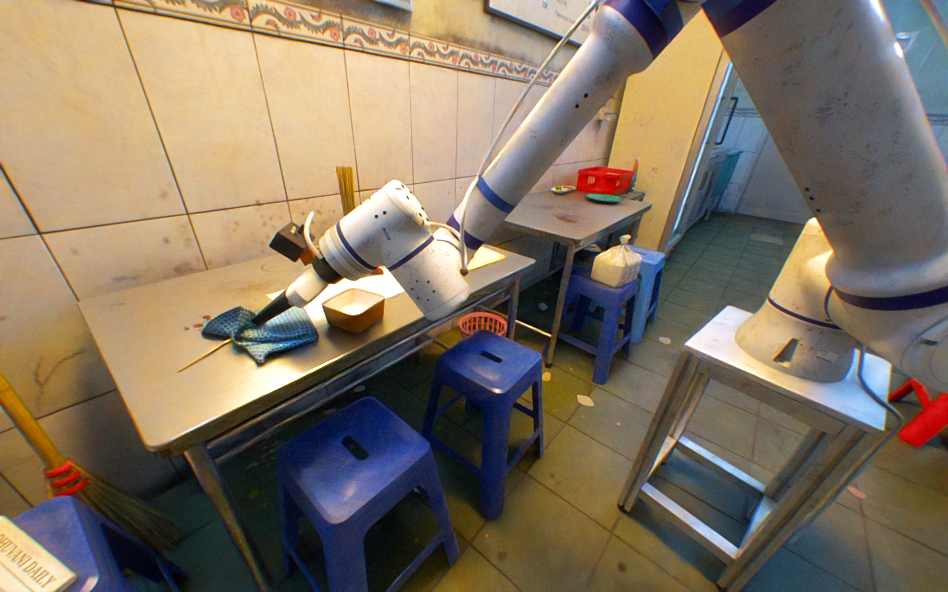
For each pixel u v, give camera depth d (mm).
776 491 998
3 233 671
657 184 2579
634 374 1694
